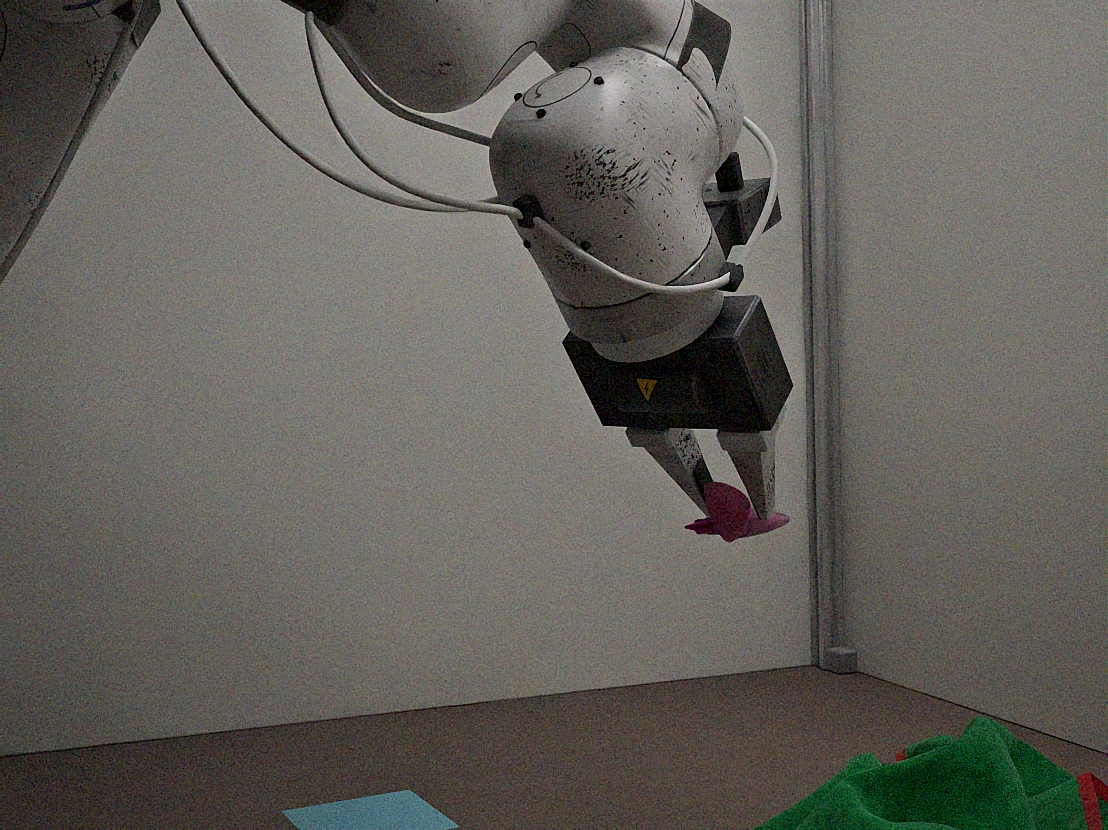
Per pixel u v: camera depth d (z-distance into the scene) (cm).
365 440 94.5
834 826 59.8
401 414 95.5
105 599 88.2
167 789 78.0
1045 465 84.9
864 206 102.7
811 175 105.9
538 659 99.5
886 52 99.4
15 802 76.2
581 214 53.0
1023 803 58.8
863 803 61.1
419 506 96.0
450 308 96.7
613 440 101.5
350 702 94.3
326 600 93.6
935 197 94.5
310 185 92.9
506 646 98.5
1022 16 85.7
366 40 52.2
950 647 94.4
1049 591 84.9
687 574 104.0
